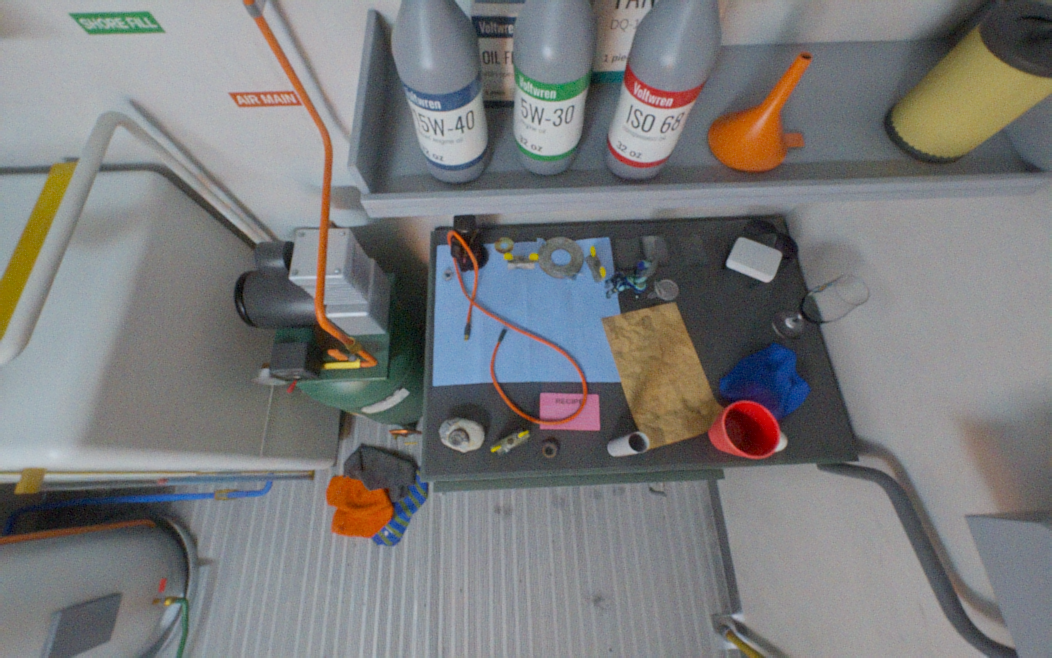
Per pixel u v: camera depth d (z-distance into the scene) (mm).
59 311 639
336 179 836
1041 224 536
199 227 835
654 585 1402
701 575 1414
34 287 502
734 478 1328
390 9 536
